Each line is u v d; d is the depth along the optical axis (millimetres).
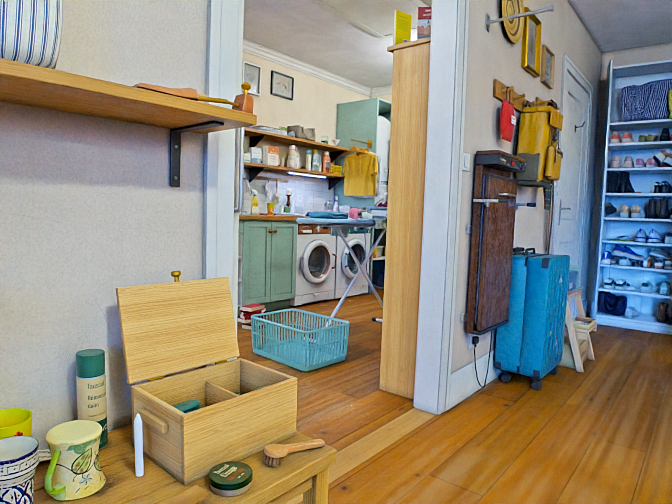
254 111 4734
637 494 1529
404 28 2338
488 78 2329
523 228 2917
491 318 2363
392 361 2423
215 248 1128
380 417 2133
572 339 2866
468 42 2126
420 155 2263
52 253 860
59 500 707
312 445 905
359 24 3997
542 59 2954
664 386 2597
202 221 1112
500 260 2390
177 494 745
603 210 3930
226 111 895
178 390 954
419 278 2298
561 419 2143
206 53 1077
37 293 845
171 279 1060
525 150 2594
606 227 4442
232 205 1162
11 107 786
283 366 2804
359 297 5272
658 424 2089
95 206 915
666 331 3875
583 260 4366
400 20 2318
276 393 921
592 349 3111
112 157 933
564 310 2724
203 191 1107
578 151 3919
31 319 840
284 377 977
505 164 2228
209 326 1040
